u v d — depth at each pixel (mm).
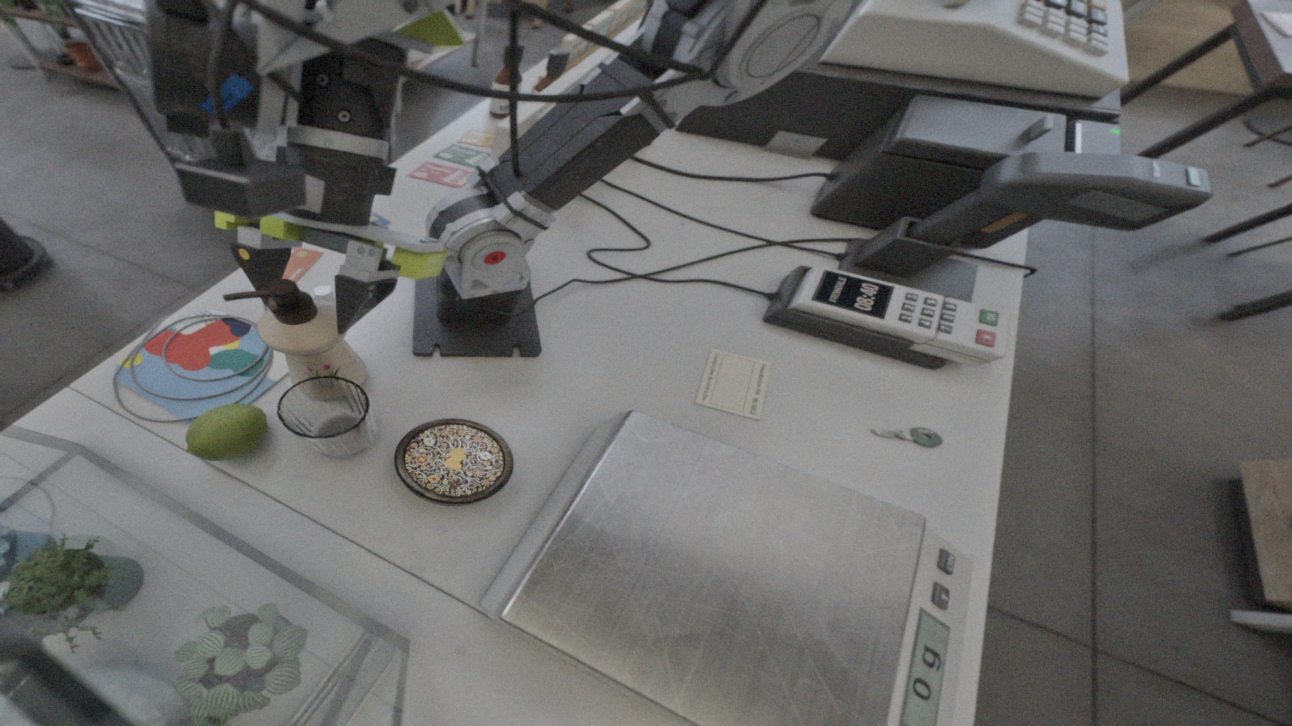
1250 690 914
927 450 371
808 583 256
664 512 283
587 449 355
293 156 244
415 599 323
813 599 252
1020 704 917
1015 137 432
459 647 305
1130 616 995
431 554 340
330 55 206
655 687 232
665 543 272
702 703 227
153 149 2344
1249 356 1363
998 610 1012
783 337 443
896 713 236
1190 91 2254
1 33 3447
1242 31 1163
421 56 221
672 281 489
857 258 482
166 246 1879
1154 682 928
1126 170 334
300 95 203
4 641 98
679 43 234
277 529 355
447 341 447
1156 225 1708
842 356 428
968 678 284
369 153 240
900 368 417
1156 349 1391
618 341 449
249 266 312
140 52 1274
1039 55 469
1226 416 1255
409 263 260
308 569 337
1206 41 1290
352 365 387
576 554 270
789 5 206
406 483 339
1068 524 1110
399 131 2347
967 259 495
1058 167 349
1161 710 902
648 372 426
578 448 385
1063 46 471
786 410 397
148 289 1733
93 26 1314
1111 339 1419
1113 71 463
